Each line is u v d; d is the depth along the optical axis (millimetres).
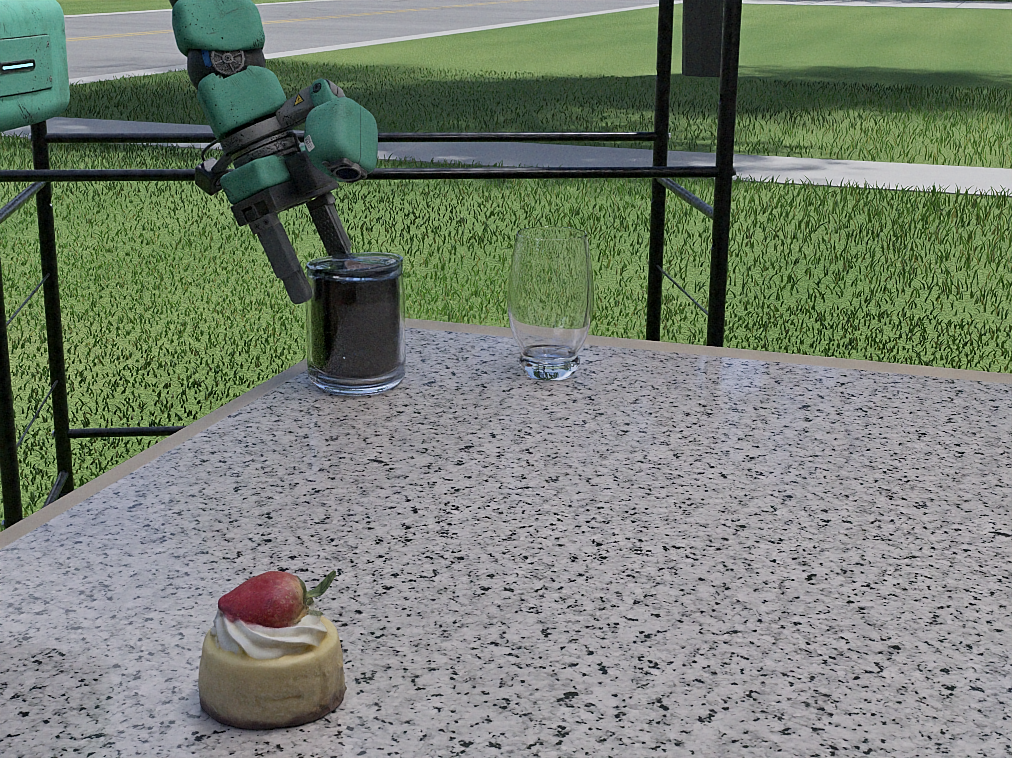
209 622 899
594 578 968
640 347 1536
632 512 1082
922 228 6230
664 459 1196
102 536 1028
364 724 783
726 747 765
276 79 1327
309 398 1347
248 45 1313
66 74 1233
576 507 1091
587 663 853
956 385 1411
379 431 1257
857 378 1430
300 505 1088
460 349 1517
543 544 1022
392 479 1144
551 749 761
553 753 757
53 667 841
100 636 879
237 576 965
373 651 864
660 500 1107
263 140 1324
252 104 1317
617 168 2427
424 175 2388
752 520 1070
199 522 1054
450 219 6429
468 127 9656
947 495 1124
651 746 765
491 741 768
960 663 858
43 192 2784
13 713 790
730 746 766
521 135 2870
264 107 1320
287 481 1137
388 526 1051
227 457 1189
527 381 1408
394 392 1368
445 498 1106
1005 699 818
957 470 1179
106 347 4347
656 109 2890
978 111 10640
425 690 819
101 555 996
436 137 2850
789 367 1465
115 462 3387
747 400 1356
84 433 2928
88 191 7000
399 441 1232
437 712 796
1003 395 1381
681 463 1187
